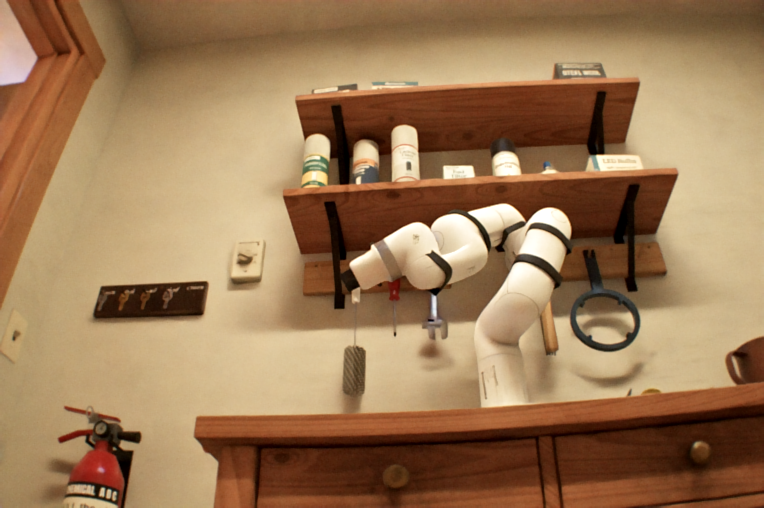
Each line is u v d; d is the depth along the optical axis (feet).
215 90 6.488
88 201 5.691
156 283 4.976
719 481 2.279
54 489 4.040
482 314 3.651
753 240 4.782
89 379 4.555
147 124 6.272
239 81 6.538
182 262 5.153
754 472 2.280
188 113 6.305
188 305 4.819
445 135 5.484
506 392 3.343
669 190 4.481
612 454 2.403
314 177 4.951
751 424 2.400
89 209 5.626
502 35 6.638
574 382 4.233
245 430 2.514
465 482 2.400
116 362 4.629
